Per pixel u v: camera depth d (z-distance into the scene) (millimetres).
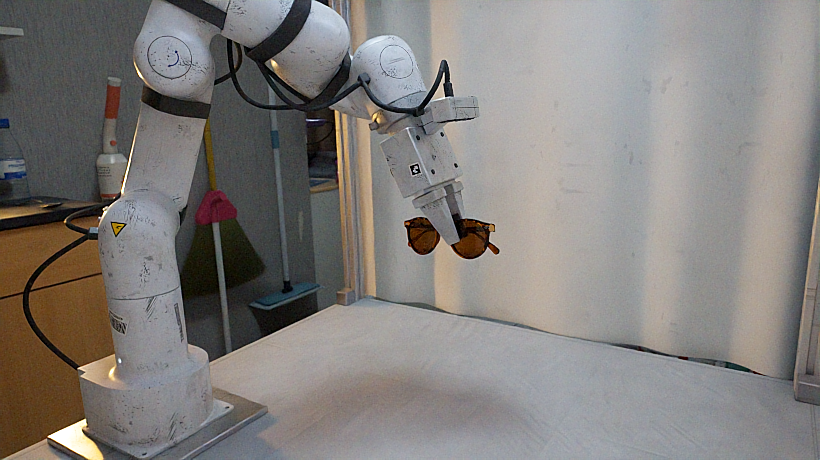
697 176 804
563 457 627
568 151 892
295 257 2504
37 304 1351
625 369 827
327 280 2726
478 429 685
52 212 1346
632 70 824
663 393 757
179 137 736
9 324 1307
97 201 1769
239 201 2220
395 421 708
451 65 976
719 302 831
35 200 1401
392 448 652
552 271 945
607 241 887
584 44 849
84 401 679
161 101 679
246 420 707
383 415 722
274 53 640
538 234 954
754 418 694
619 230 877
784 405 721
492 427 688
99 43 1729
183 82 609
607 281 900
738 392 755
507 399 752
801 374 744
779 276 768
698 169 802
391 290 1141
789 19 720
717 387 770
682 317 853
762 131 762
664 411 714
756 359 808
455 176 710
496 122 959
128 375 656
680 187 818
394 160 663
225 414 716
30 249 1327
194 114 721
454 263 1048
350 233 1124
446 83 647
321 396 775
